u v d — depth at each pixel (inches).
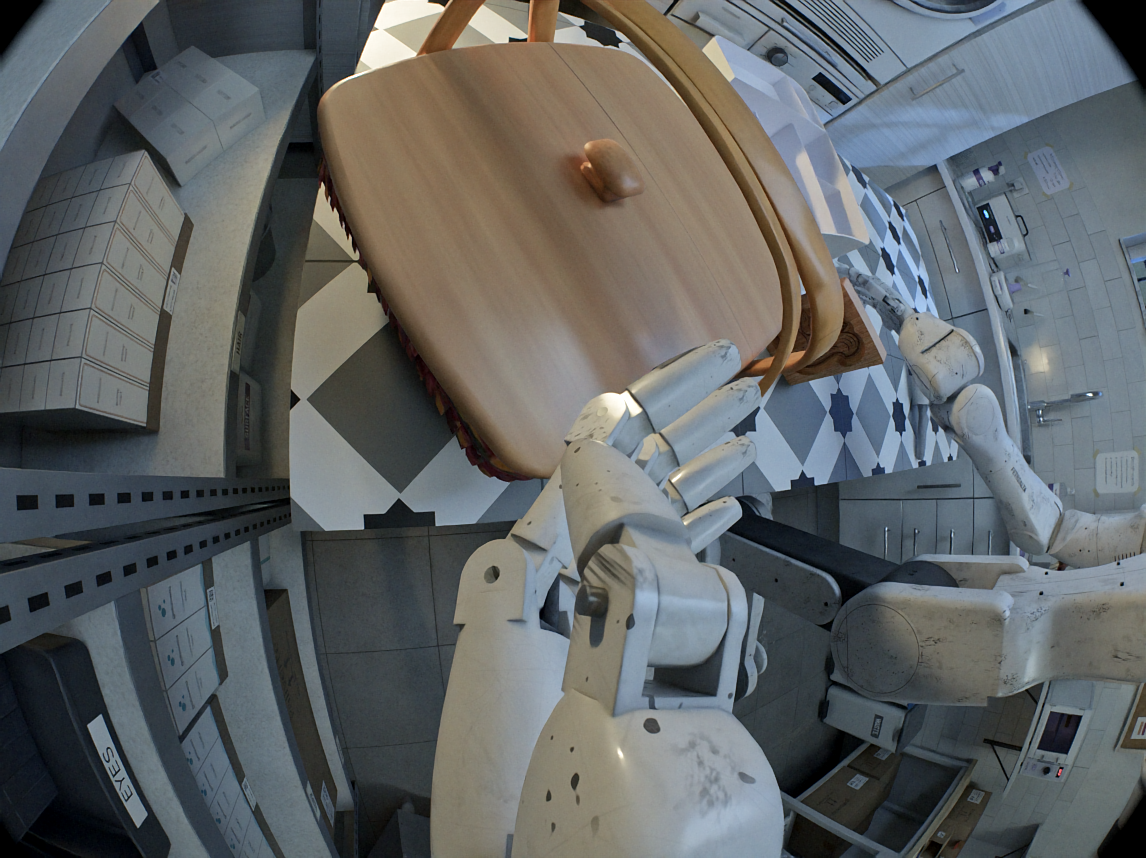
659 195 11.19
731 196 12.57
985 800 28.40
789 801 48.43
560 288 9.59
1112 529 9.21
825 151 18.02
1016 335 40.03
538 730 2.29
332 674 34.61
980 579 14.26
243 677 18.05
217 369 16.66
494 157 9.24
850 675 16.50
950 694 11.12
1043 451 37.15
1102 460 26.49
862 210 29.11
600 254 10.13
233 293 17.10
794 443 20.63
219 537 15.11
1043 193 28.98
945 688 11.44
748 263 12.40
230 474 17.25
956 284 36.95
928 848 27.54
